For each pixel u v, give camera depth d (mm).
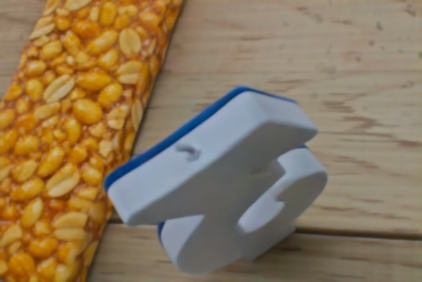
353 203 152
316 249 149
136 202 90
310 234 158
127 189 92
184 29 188
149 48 171
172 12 182
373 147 158
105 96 166
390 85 164
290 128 98
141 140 174
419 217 147
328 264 147
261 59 177
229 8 188
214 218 111
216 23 187
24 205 156
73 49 176
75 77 171
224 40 183
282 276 148
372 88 165
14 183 160
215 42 184
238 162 97
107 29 176
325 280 146
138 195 91
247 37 182
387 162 155
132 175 93
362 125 161
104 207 160
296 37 178
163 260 157
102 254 161
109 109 164
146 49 171
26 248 151
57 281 146
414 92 162
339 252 148
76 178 157
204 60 182
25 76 176
